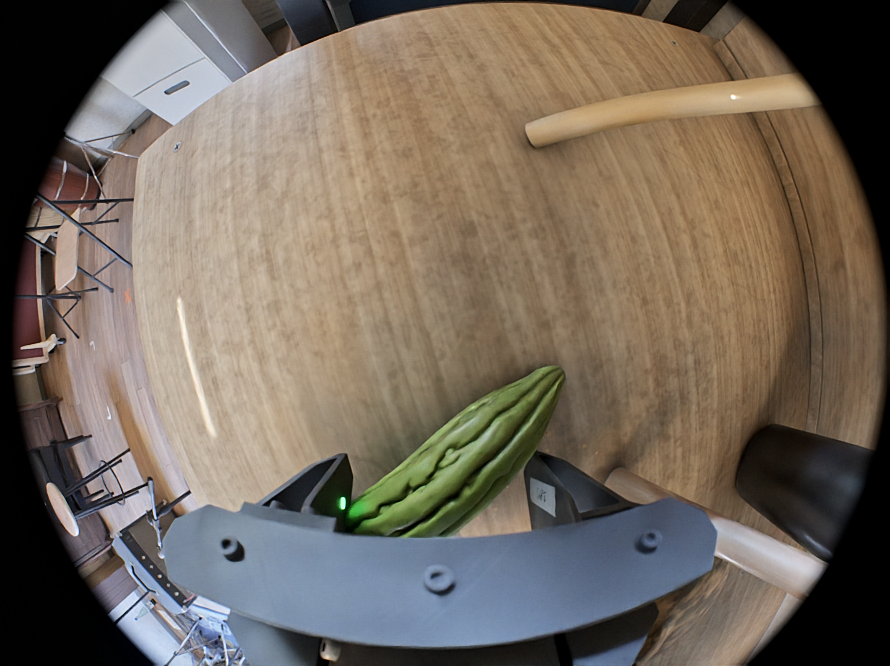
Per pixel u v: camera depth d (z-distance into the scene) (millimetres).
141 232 116
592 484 90
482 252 120
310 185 117
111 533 1160
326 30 152
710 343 123
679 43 105
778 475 88
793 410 128
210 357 123
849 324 84
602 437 126
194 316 121
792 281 120
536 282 121
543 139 105
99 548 974
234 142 114
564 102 113
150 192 114
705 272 120
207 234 118
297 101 112
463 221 119
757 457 111
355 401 124
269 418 125
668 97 65
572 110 92
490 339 122
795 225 114
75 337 1016
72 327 1009
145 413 1052
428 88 113
